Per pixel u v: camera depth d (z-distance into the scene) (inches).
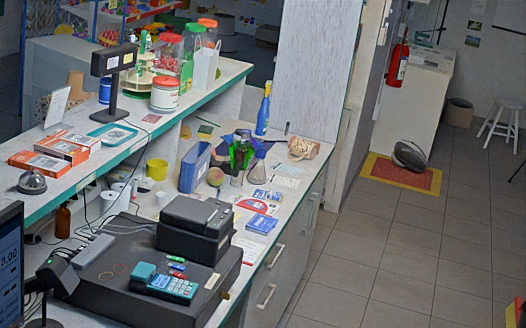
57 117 87.57
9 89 221.20
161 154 107.80
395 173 209.16
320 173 127.38
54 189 72.09
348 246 161.39
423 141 217.44
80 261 72.73
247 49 323.47
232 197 104.78
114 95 92.47
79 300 72.39
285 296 125.75
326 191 174.61
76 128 88.69
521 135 271.55
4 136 185.76
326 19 122.92
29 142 82.09
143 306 70.05
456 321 138.52
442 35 269.21
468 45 267.52
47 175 74.50
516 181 221.07
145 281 70.08
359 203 184.73
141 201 98.63
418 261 160.01
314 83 129.47
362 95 165.50
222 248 78.98
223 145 123.52
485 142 247.05
